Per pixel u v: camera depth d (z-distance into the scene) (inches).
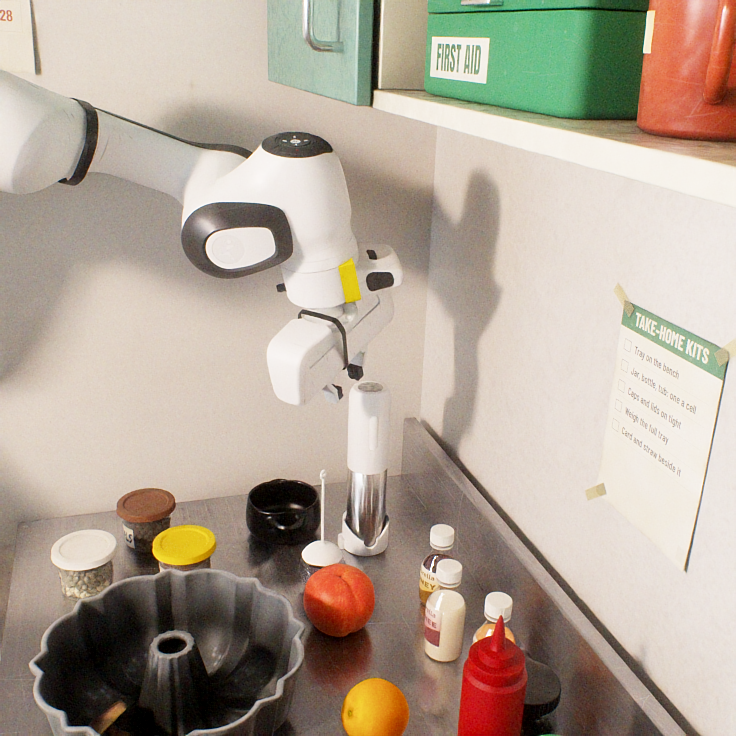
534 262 38.48
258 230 33.33
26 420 46.85
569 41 19.77
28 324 45.05
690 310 28.47
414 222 49.66
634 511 32.37
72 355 46.34
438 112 24.12
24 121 30.23
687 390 28.79
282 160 32.64
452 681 36.82
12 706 34.64
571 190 35.00
